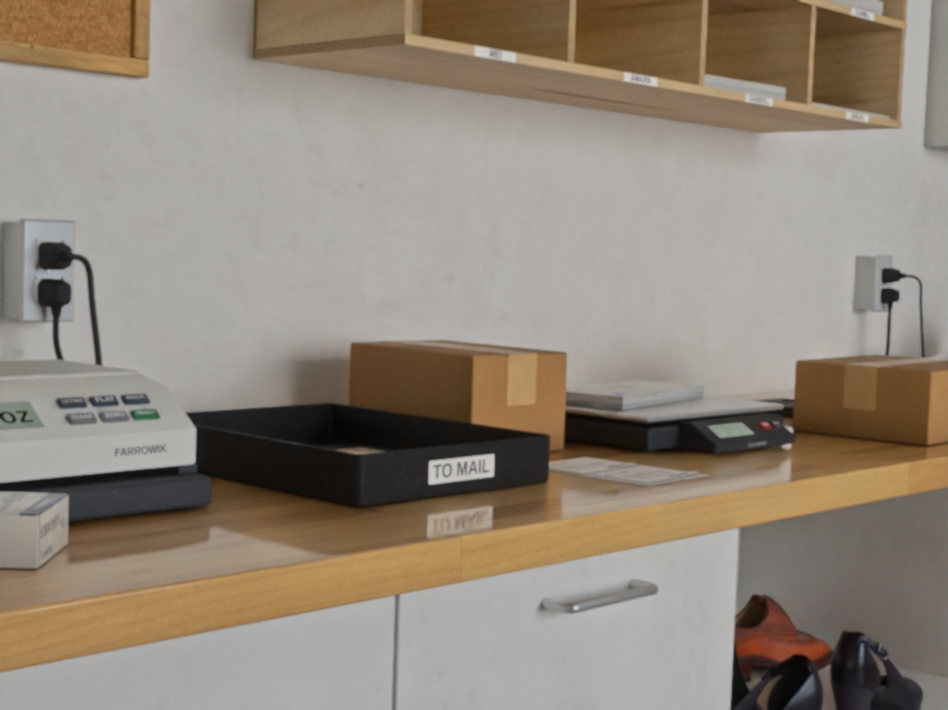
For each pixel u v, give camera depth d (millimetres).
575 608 1342
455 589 1276
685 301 2504
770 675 1974
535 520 1333
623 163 2356
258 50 1811
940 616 2397
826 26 2423
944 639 2394
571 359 2300
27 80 1607
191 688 1083
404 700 1242
